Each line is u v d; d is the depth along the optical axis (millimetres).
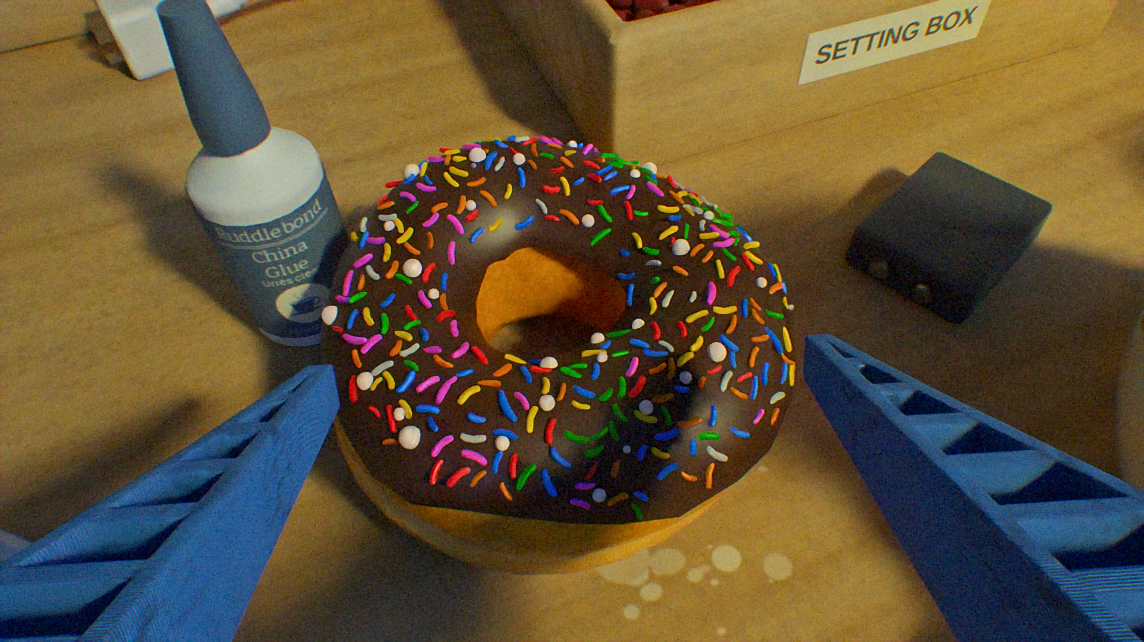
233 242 177
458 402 140
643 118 236
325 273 193
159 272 228
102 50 307
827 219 236
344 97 283
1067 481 78
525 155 181
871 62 255
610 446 139
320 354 207
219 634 79
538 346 207
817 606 162
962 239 209
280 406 107
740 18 223
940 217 215
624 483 139
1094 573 61
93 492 183
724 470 147
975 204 218
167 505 80
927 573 82
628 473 139
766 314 159
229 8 301
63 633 70
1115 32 298
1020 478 79
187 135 270
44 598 69
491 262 176
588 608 163
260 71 295
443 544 155
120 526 78
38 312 219
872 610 161
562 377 147
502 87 284
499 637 159
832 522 174
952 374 198
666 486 142
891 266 211
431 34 309
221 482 84
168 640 69
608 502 139
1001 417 190
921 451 82
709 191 245
